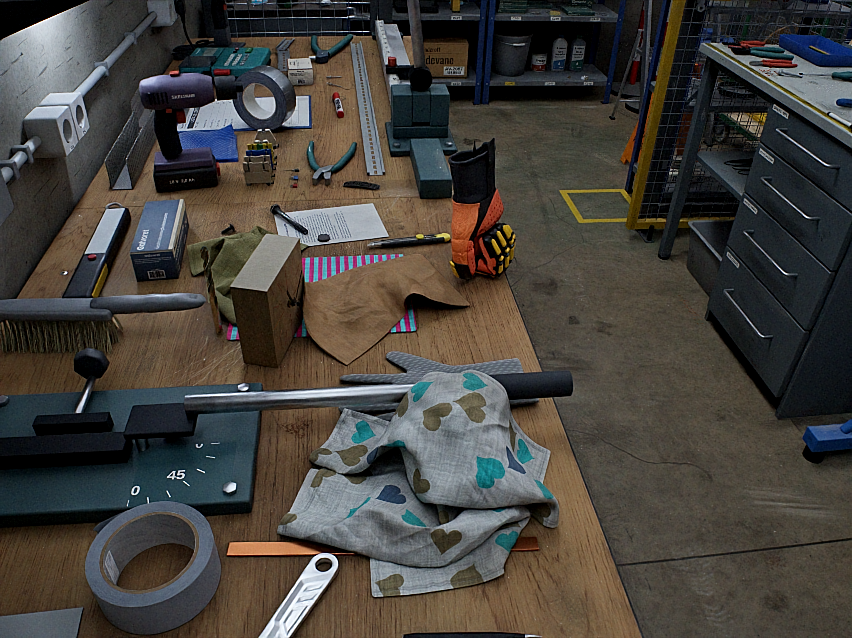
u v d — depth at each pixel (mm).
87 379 789
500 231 1041
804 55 2253
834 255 1785
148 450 721
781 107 1972
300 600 601
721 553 1704
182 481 689
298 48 2081
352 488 698
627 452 1979
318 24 2481
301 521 655
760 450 1995
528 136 3962
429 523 661
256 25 2457
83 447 695
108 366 860
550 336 2419
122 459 702
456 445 663
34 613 584
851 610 1574
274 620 581
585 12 4137
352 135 1508
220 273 1006
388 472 723
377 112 1632
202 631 581
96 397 785
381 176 1338
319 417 798
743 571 1661
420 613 602
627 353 2353
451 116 4195
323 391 731
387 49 1900
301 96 1704
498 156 3709
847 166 1716
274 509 690
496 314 974
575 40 4437
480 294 1014
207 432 746
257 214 1198
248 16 2431
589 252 2902
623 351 2361
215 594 610
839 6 2733
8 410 762
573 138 3959
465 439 661
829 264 1806
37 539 649
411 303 986
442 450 662
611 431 2047
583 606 611
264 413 801
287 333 885
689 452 1984
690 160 2607
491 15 4067
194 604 583
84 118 1181
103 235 1073
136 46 1675
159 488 681
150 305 855
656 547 1716
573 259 2851
